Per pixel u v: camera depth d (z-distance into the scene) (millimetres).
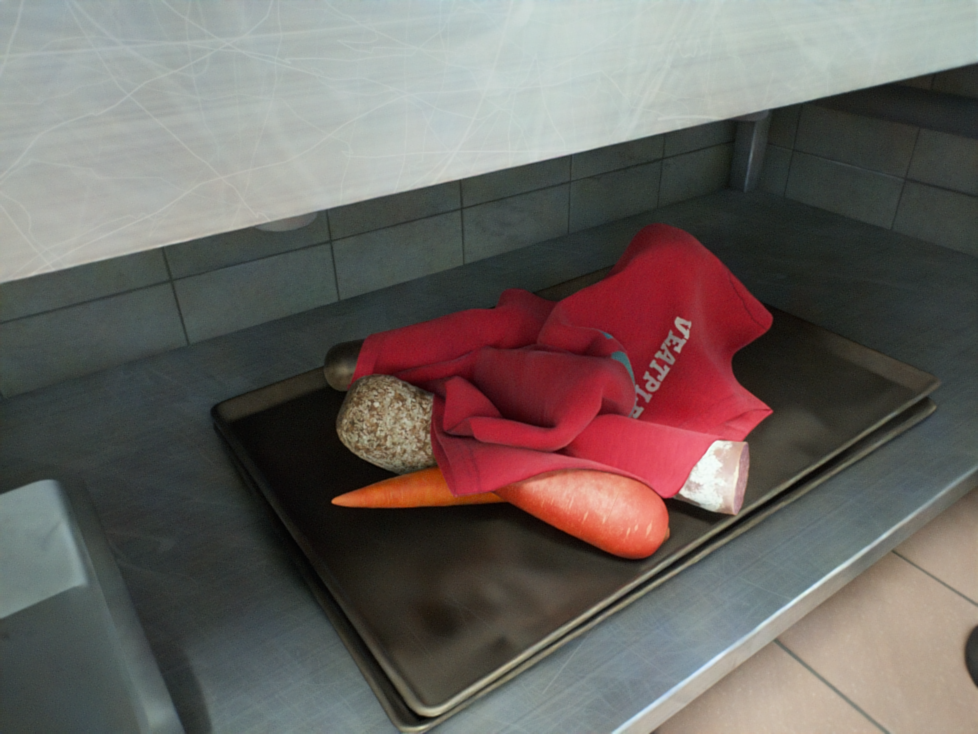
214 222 186
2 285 770
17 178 158
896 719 652
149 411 767
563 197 1161
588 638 518
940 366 812
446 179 220
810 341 818
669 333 672
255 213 191
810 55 291
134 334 870
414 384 706
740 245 1111
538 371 610
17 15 147
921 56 336
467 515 595
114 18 156
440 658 482
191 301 892
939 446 693
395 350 718
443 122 211
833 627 736
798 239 1127
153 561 588
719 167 1345
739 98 278
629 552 528
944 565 803
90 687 492
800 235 1140
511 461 530
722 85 270
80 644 521
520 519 590
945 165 1083
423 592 529
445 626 503
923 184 1118
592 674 494
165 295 871
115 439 727
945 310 923
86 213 169
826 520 613
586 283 939
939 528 851
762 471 635
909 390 736
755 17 265
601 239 1142
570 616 509
